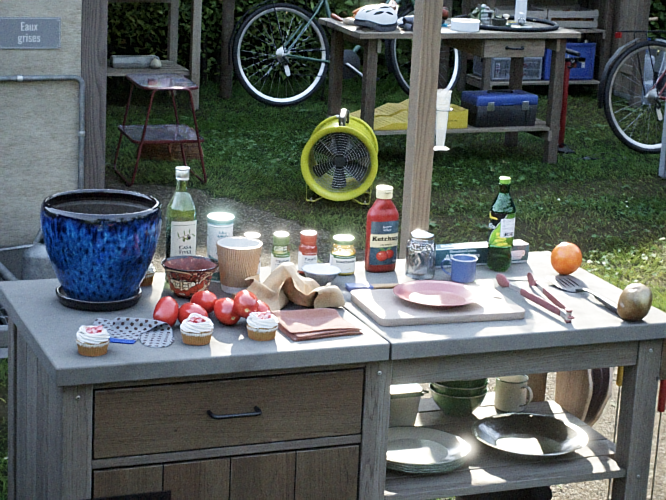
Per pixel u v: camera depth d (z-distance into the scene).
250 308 3.490
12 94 6.330
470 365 3.619
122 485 3.380
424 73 4.634
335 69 9.617
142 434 3.369
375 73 9.178
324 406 3.507
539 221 8.258
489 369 3.639
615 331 3.694
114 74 10.638
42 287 3.759
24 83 6.337
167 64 11.093
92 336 3.301
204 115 10.677
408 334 3.558
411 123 4.691
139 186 8.626
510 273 4.076
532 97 9.643
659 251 7.851
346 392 3.519
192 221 3.801
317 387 3.490
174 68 10.959
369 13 9.118
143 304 3.671
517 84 10.077
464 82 12.074
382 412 3.560
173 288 3.719
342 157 8.319
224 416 3.385
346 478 3.569
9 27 6.258
